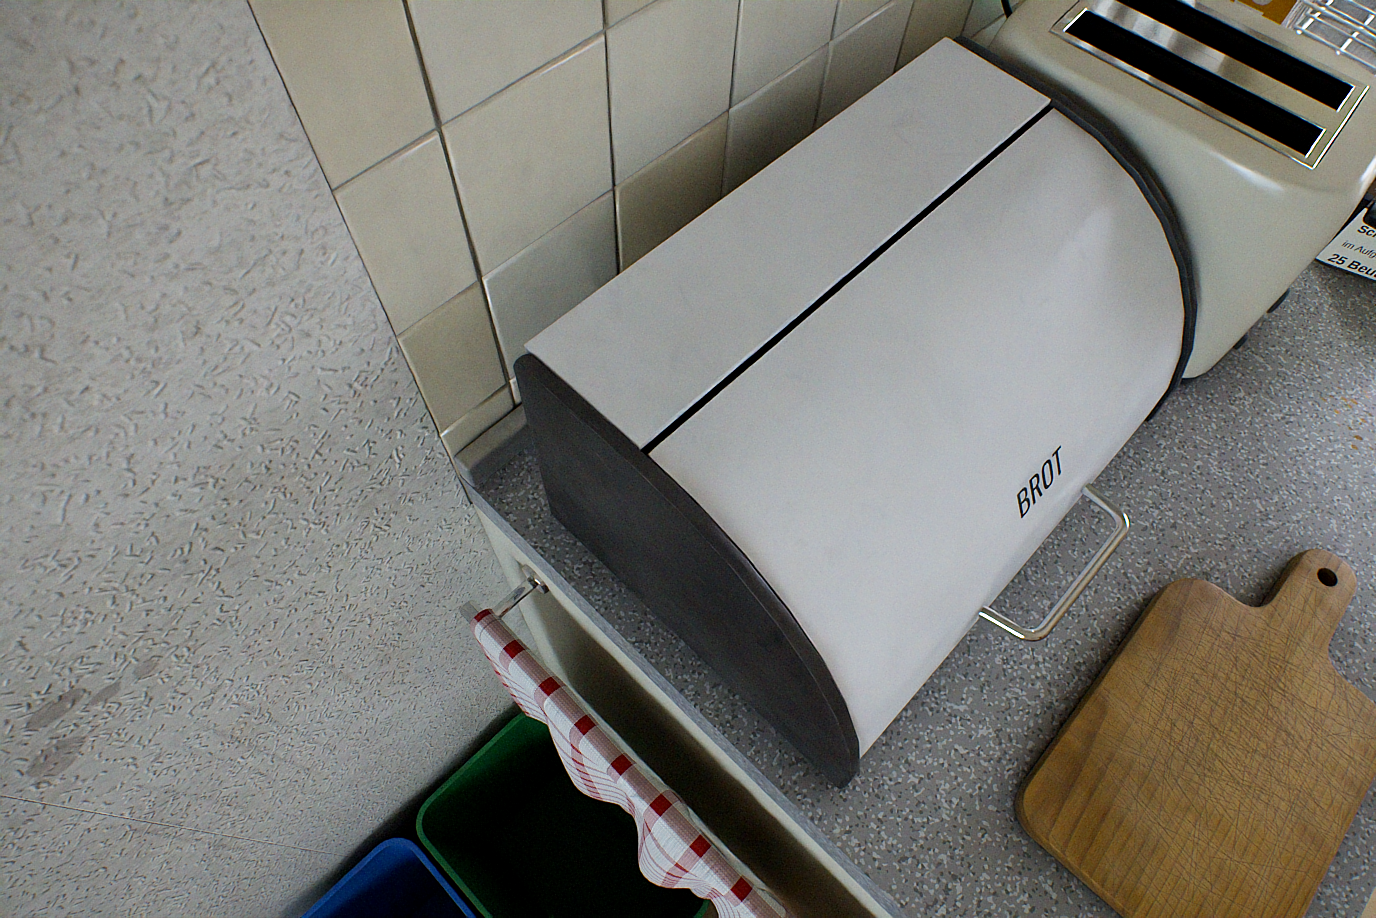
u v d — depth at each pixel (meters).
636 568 0.503
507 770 1.127
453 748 0.992
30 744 0.439
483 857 1.187
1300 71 0.546
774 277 0.444
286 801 0.734
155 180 0.296
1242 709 0.521
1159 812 0.490
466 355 0.504
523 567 0.631
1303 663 0.536
